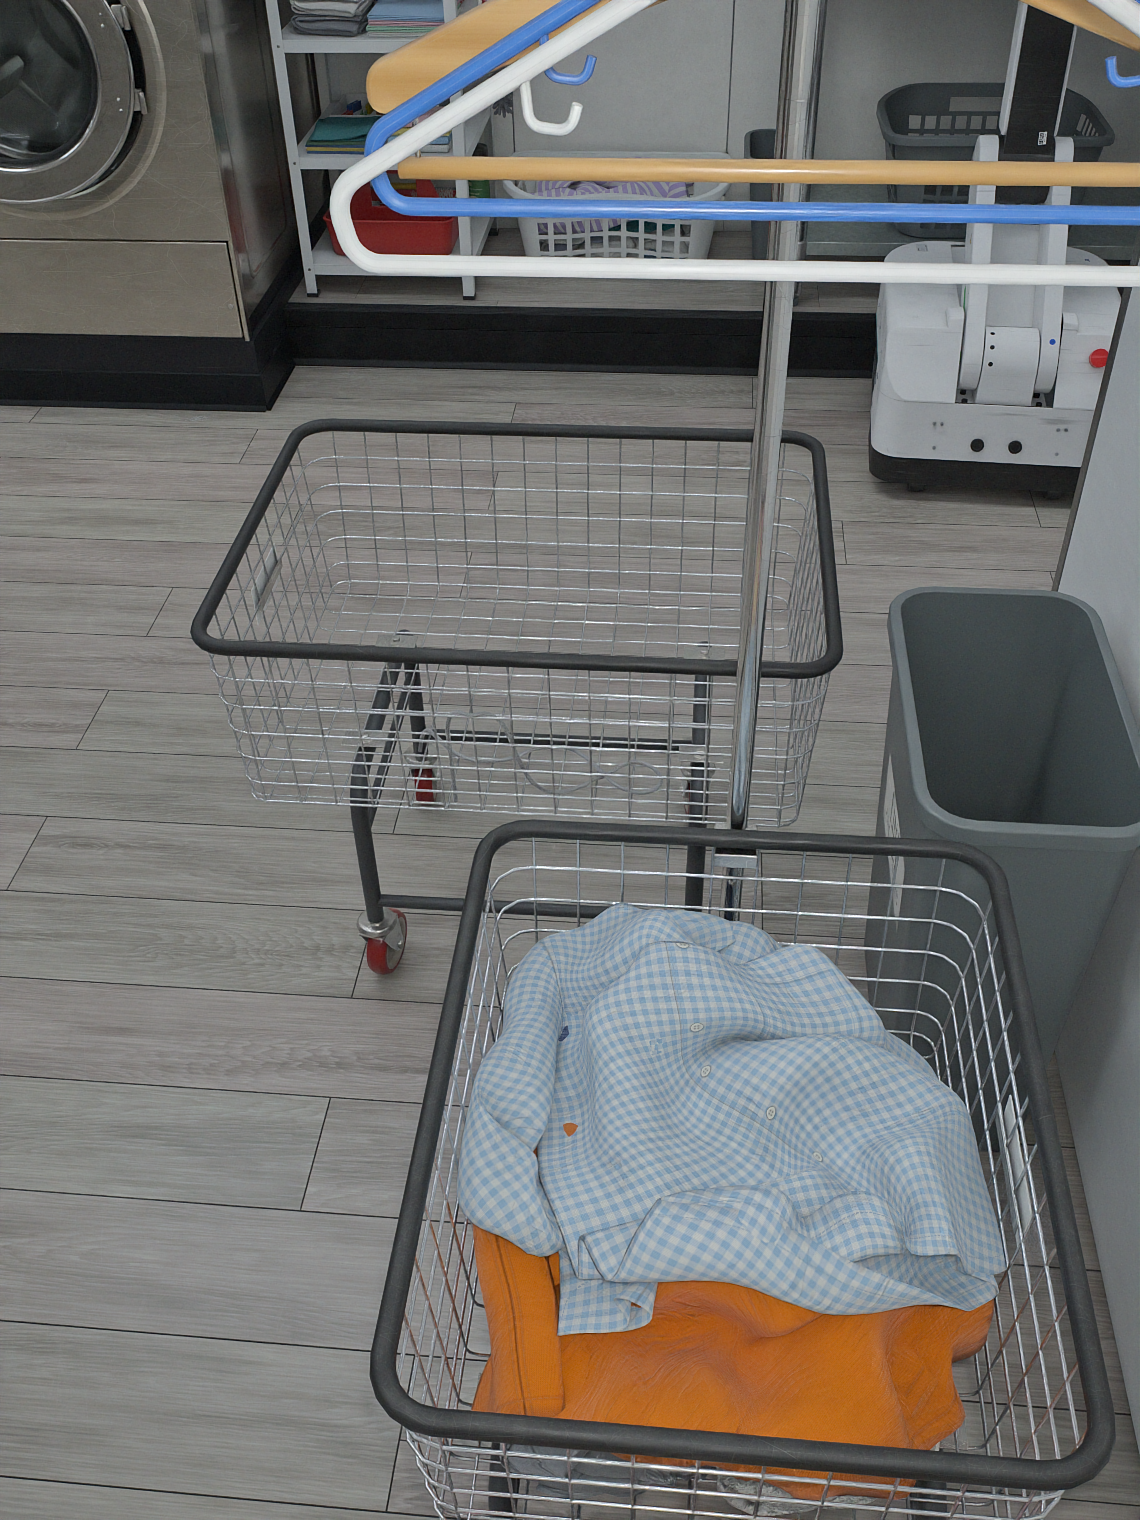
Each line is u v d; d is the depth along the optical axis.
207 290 3.395
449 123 0.550
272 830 2.390
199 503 3.238
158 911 2.250
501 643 2.792
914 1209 1.168
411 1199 1.096
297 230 3.839
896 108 3.675
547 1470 1.160
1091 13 0.626
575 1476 1.171
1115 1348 1.671
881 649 2.751
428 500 3.227
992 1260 1.183
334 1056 2.023
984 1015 1.350
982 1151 1.881
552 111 3.909
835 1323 1.164
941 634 1.833
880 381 3.067
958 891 1.416
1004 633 1.823
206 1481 1.575
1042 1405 1.621
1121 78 0.583
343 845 2.358
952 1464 0.935
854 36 3.716
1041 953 1.597
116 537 3.131
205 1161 1.893
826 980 1.337
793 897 2.245
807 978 1.339
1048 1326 1.693
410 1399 0.978
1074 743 1.765
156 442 3.471
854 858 2.310
